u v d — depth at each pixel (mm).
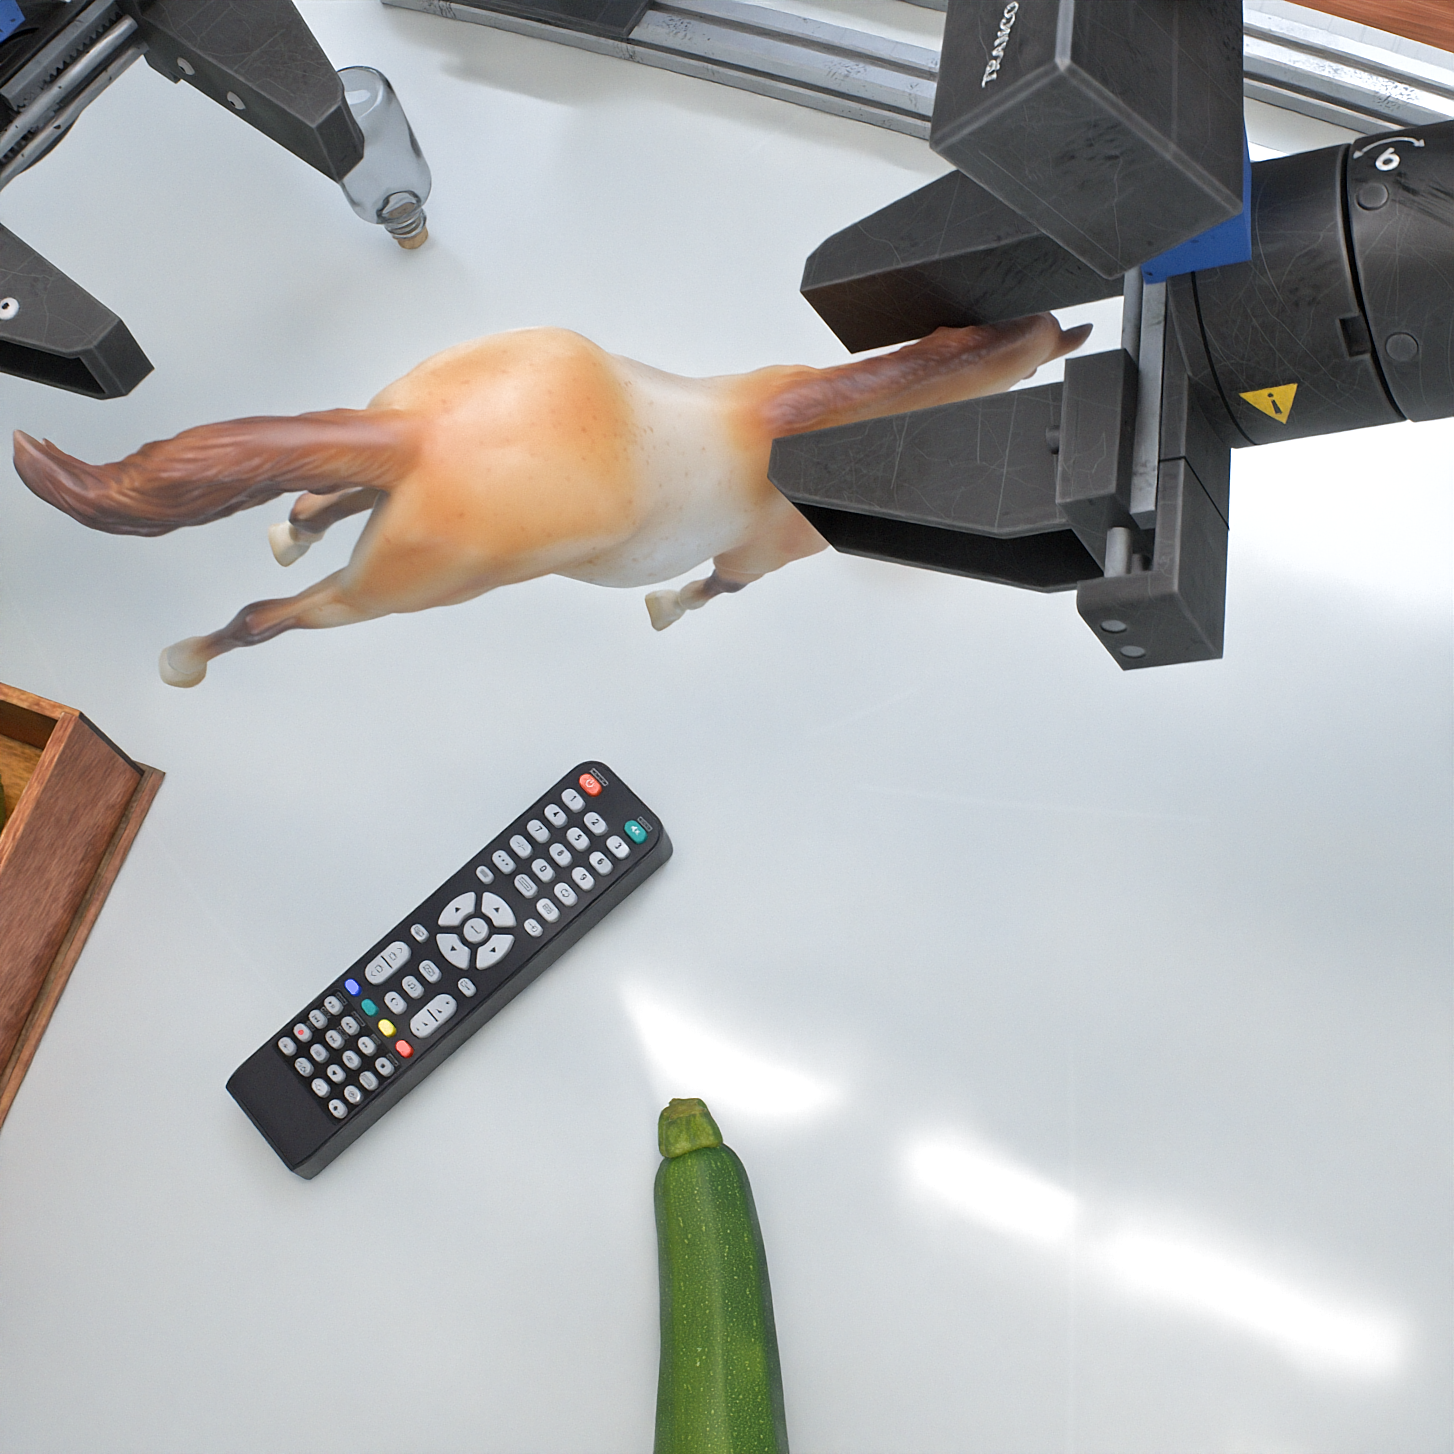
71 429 875
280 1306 695
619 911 740
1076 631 759
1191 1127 675
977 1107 690
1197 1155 671
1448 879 697
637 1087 711
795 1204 685
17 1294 710
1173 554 353
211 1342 693
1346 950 692
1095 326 815
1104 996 699
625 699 775
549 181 890
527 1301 684
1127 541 368
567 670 784
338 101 468
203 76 491
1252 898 706
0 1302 710
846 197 861
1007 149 311
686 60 894
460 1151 710
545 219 881
